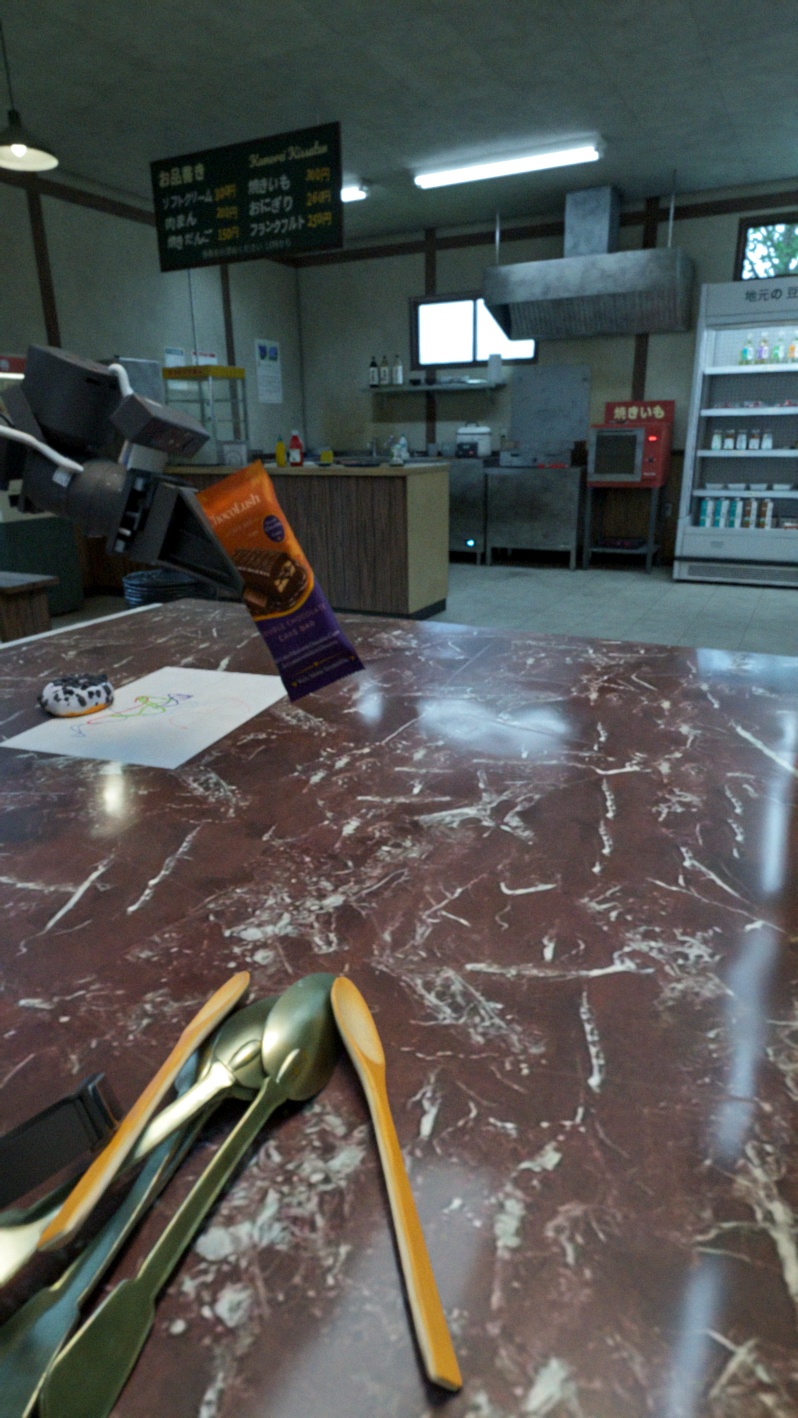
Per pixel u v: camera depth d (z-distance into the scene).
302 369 7.622
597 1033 0.413
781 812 0.646
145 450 0.671
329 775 0.731
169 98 4.031
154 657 1.131
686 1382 0.262
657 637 4.364
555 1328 0.278
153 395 5.376
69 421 0.650
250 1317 0.283
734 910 0.516
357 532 4.634
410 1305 0.286
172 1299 0.289
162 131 4.465
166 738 0.826
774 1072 0.386
